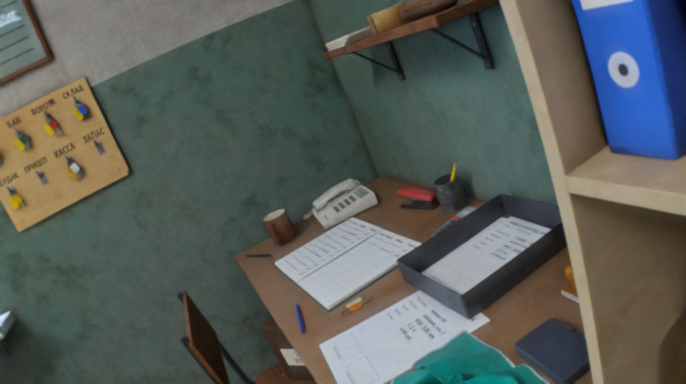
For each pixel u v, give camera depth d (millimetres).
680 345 501
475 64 1064
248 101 1678
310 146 1795
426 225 1309
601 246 400
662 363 487
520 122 1023
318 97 1781
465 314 858
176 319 1673
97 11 1426
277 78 1708
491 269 971
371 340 922
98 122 1465
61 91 1402
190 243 1661
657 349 476
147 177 1571
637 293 438
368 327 968
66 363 1523
